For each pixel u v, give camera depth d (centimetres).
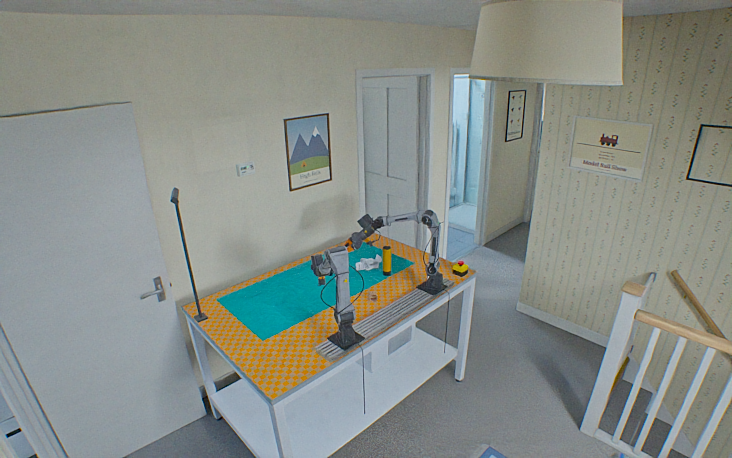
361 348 177.7
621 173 260.8
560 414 244.9
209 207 238.3
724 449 256.2
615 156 260.6
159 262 207.3
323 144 283.9
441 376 285.4
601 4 81.1
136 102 193.2
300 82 257.2
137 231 195.1
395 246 283.9
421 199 388.2
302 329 198.1
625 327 195.3
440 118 366.6
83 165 170.0
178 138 213.9
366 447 231.2
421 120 361.8
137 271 200.4
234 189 246.7
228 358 178.9
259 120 245.1
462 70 368.0
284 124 257.2
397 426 245.2
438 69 346.4
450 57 353.3
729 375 242.3
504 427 239.3
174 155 215.0
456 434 237.0
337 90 279.2
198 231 237.4
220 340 190.3
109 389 205.3
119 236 189.7
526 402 256.9
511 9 87.1
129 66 185.8
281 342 188.8
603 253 285.9
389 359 268.4
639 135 245.4
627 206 264.0
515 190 513.4
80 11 158.0
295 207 282.8
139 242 197.3
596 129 264.9
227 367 278.3
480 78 97.9
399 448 229.7
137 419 221.1
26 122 150.9
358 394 241.3
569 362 289.6
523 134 489.6
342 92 282.7
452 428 241.5
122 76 185.0
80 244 178.1
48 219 166.0
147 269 203.8
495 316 350.7
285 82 249.7
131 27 181.0
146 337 212.9
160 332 217.8
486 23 94.6
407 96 359.2
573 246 302.4
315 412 228.5
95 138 170.3
